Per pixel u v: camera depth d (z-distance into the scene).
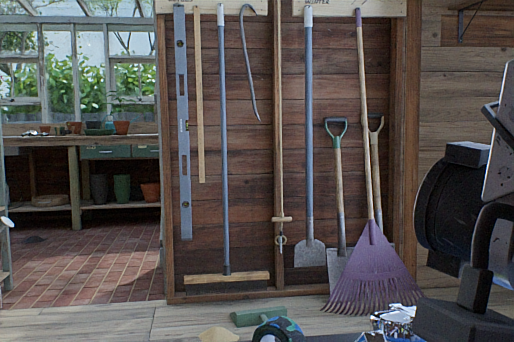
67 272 3.424
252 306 2.716
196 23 2.575
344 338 0.562
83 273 3.397
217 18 2.559
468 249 0.257
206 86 2.750
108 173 5.462
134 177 5.504
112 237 4.471
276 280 2.861
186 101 2.581
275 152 2.757
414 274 2.946
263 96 2.799
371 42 2.849
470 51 2.844
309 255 2.754
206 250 2.851
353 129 2.891
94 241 4.333
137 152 4.756
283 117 2.827
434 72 2.828
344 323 2.471
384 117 2.908
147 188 4.937
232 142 2.803
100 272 3.409
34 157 5.315
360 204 2.949
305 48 2.640
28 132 4.726
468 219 0.252
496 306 2.673
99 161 5.434
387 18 2.848
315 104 2.844
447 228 0.262
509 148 0.221
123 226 4.958
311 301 2.780
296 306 2.707
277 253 2.819
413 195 2.891
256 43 2.761
